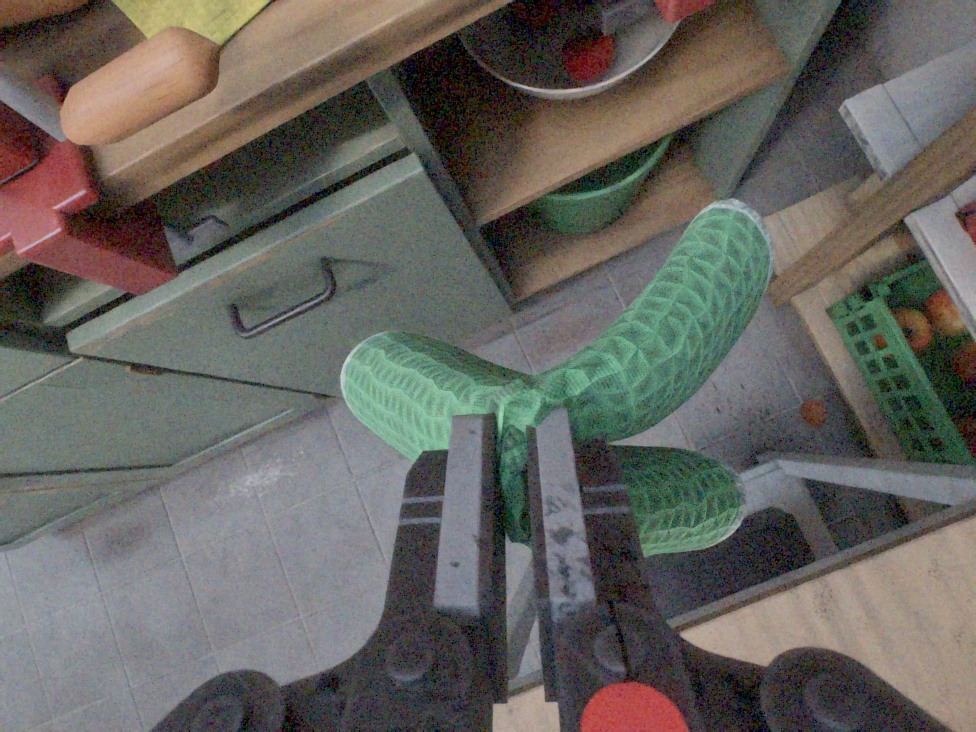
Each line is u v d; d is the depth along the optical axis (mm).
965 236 601
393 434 159
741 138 832
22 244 302
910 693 372
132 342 567
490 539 76
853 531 1020
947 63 622
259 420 1062
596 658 60
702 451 1078
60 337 544
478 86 704
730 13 660
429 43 318
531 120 687
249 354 723
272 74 301
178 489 1251
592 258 1051
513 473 91
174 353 631
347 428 1200
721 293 123
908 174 593
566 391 97
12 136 288
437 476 92
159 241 379
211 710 59
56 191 302
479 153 694
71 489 955
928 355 934
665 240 1130
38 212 303
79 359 557
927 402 801
